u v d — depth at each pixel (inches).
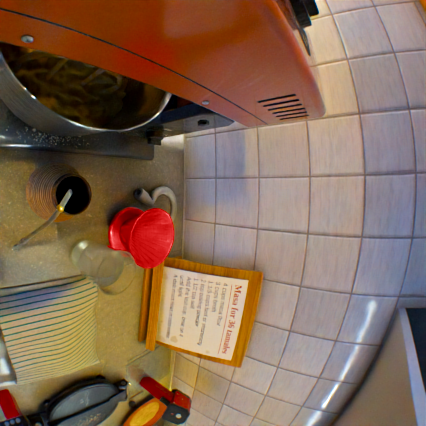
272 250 16.16
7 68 6.11
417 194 7.30
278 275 15.42
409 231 7.52
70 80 11.19
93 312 16.30
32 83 9.58
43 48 4.83
